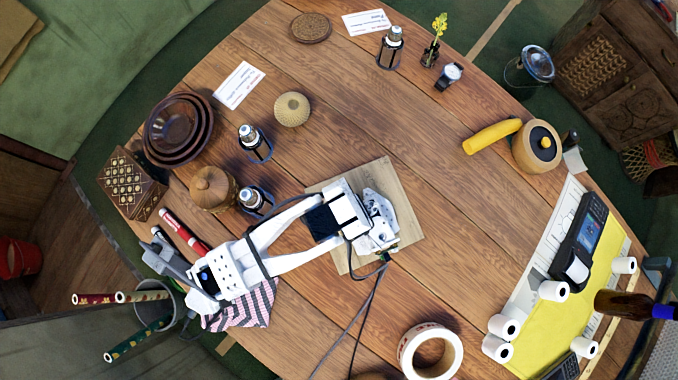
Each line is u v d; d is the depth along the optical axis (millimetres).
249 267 289
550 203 537
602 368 459
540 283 506
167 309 1152
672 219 1132
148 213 519
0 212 1018
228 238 524
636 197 1351
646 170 1361
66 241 1292
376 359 484
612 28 849
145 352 859
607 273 504
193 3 1454
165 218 513
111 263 1277
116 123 1424
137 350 832
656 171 1309
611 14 805
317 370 480
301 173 547
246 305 491
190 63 1487
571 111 1452
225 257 282
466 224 530
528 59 1209
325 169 548
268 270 282
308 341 491
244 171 547
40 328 525
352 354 486
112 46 1192
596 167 1386
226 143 558
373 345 490
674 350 328
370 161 551
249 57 594
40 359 452
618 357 461
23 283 1220
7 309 960
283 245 523
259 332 493
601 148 1410
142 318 965
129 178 480
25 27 657
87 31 996
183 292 996
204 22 1545
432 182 545
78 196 1343
